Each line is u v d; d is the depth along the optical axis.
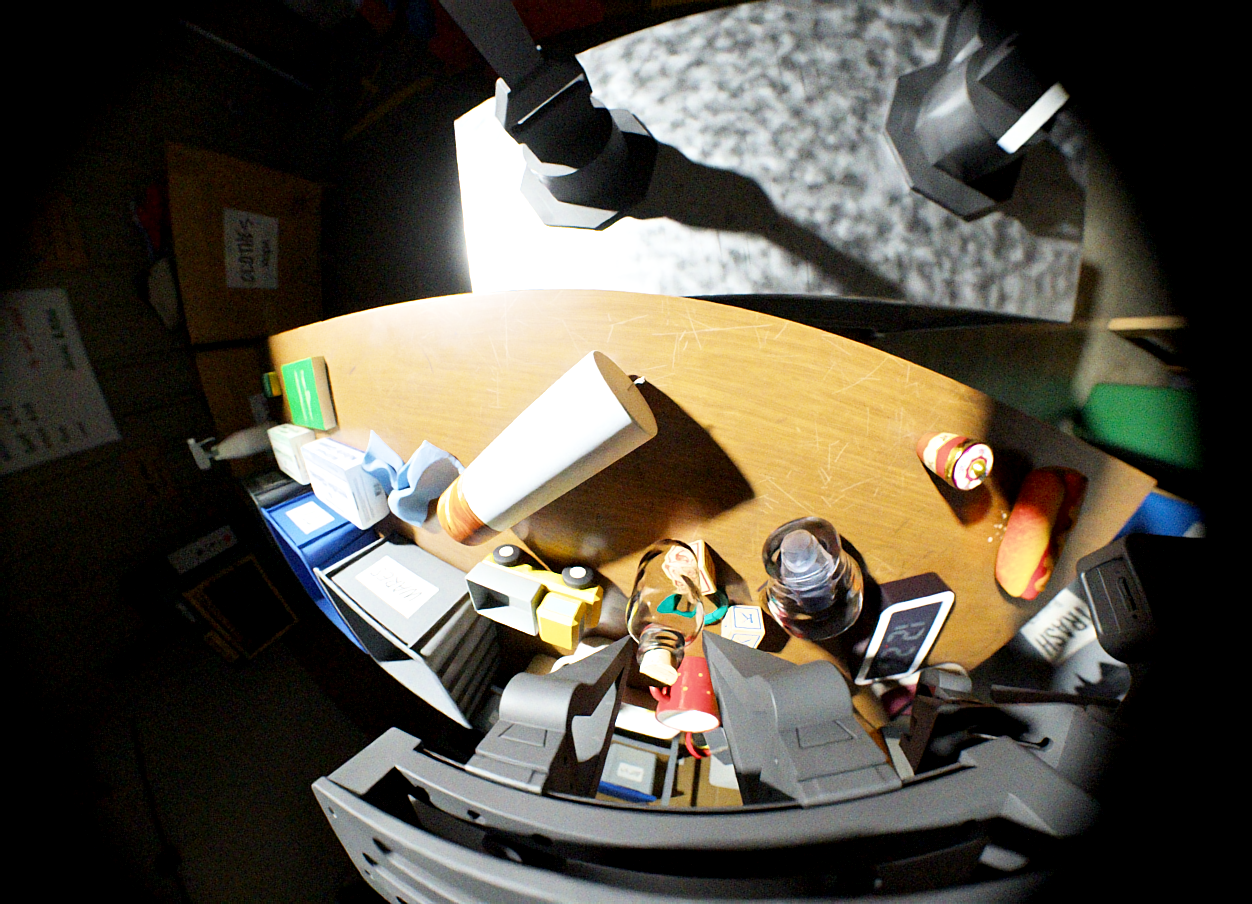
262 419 1.095
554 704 0.057
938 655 0.187
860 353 0.146
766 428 0.200
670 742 1.337
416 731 1.228
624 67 0.182
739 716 0.067
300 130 0.733
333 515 0.480
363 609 0.306
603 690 0.078
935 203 0.130
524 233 0.346
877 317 0.423
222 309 0.728
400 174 0.829
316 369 0.364
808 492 0.203
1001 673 0.604
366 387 0.351
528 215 0.331
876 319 0.426
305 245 0.976
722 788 1.027
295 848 0.456
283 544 0.483
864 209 0.177
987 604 0.143
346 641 1.648
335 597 0.374
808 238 0.224
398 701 1.373
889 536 0.181
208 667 0.986
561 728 0.053
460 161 0.311
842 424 0.172
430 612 0.338
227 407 0.885
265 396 0.499
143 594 0.643
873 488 0.176
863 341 0.591
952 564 0.156
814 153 0.169
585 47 0.418
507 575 0.315
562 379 0.189
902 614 0.170
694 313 0.186
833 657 0.253
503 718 0.057
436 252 0.964
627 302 0.200
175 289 0.535
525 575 0.320
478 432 0.304
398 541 0.454
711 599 0.284
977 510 0.131
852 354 0.149
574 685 0.062
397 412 0.343
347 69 0.565
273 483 0.529
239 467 1.006
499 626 0.473
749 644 0.243
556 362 0.242
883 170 0.143
